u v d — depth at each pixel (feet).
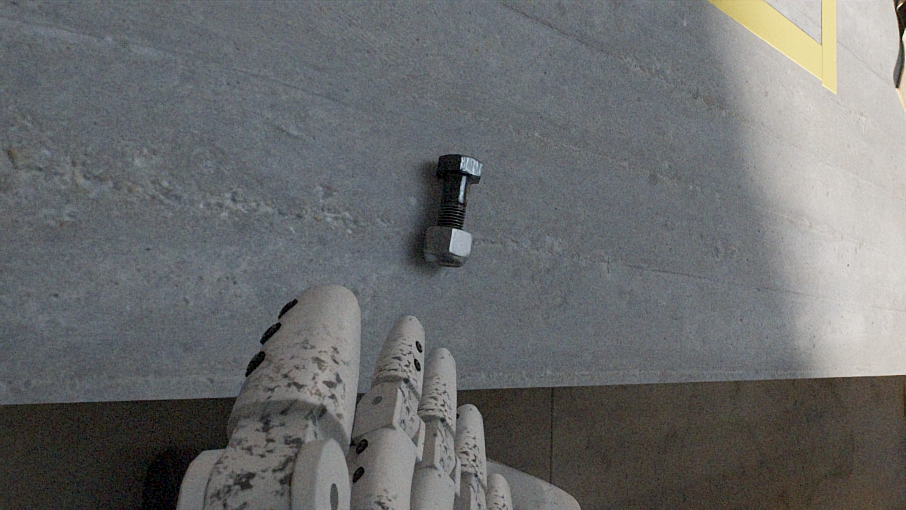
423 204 1.013
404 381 0.519
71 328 0.700
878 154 2.355
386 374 0.517
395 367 0.523
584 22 1.287
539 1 1.204
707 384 5.982
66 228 0.701
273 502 0.193
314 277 0.888
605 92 1.322
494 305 1.102
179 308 0.773
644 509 5.284
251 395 0.228
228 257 0.813
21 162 0.676
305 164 0.886
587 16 1.294
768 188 1.777
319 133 0.901
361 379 0.930
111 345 0.725
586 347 1.254
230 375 0.809
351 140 0.934
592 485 4.873
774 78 1.827
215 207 0.805
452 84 1.060
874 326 2.264
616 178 1.336
